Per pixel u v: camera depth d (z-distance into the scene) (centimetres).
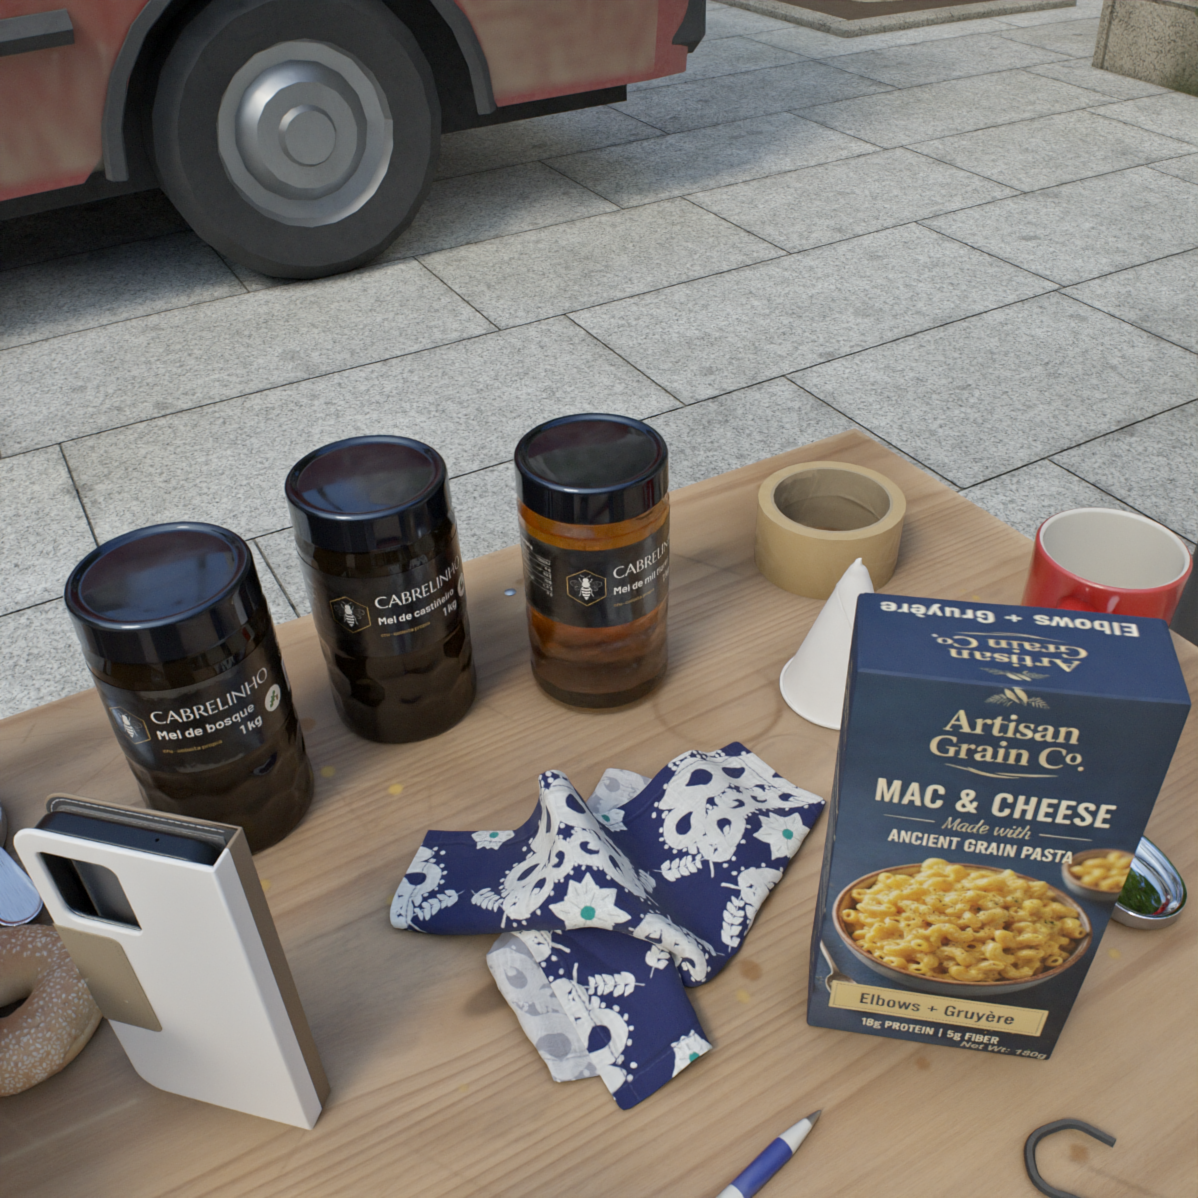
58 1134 46.4
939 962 45.1
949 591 74.0
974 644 37.7
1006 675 36.5
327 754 63.6
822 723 64.2
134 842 37.5
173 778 53.9
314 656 70.3
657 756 62.8
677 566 76.9
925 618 38.8
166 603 49.5
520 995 50.0
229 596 49.9
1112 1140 44.5
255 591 52.0
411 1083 48.1
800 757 62.5
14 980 50.4
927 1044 49.0
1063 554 65.7
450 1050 49.3
